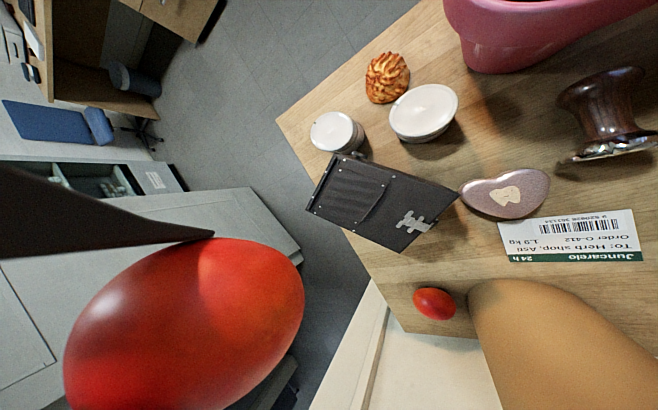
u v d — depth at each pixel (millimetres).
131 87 1715
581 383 125
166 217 1041
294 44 1117
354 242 339
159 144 2229
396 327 382
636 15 149
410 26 215
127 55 1826
